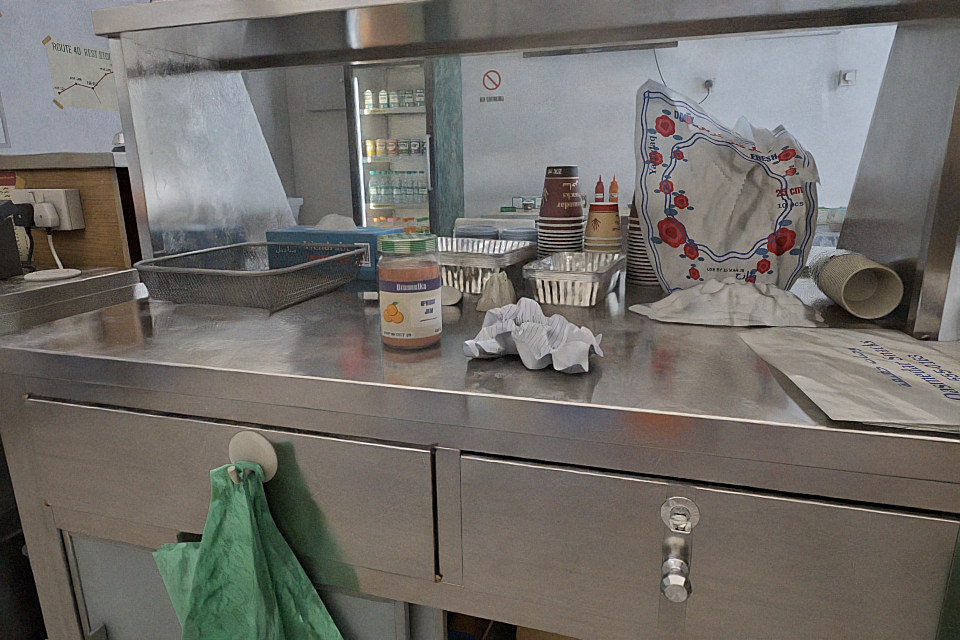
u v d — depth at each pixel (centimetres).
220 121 113.7
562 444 55.5
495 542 59.4
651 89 91.4
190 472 69.7
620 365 62.4
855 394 51.6
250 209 123.5
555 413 53.7
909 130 78.9
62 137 295.1
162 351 70.0
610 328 76.4
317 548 66.8
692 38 92.3
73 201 128.9
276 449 65.0
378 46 100.5
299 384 61.2
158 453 70.5
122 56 90.5
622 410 51.8
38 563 83.5
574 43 96.2
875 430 46.5
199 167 109.3
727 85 375.3
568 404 53.1
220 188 114.8
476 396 55.6
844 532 49.1
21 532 110.0
